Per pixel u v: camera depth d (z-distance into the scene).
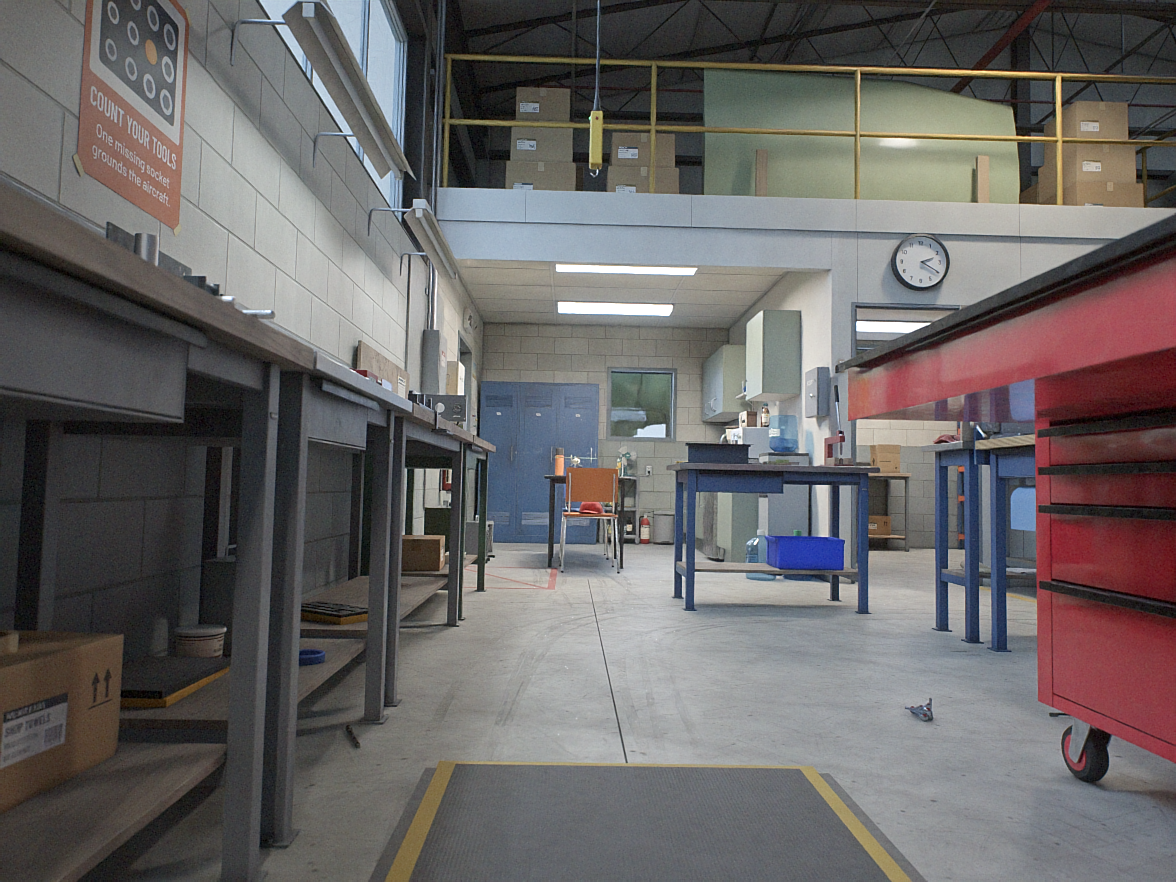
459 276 7.567
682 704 2.482
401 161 3.401
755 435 6.708
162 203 2.082
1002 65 10.189
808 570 4.492
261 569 1.337
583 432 9.191
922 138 6.090
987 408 1.619
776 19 8.870
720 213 5.941
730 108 6.666
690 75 9.811
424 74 5.687
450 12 6.771
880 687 2.751
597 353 9.713
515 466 9.152
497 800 1.676
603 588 5.245
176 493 2.194
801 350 6.684
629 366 9.713
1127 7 6.995
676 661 3.093
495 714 2.331
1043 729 2.299
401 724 2.215
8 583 1.541
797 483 4.930
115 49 1.854
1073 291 1.075
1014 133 6.715
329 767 1.872
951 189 6.634
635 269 6.952
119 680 1.294
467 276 7.581
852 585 5.710
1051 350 1.121
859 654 3.300
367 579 3.650
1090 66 10.214
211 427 1.560
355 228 3.933
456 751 2.003
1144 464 1.579
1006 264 5.987
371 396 1.941
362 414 1.995
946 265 5.936
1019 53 10.047
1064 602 1.872
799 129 6.650
